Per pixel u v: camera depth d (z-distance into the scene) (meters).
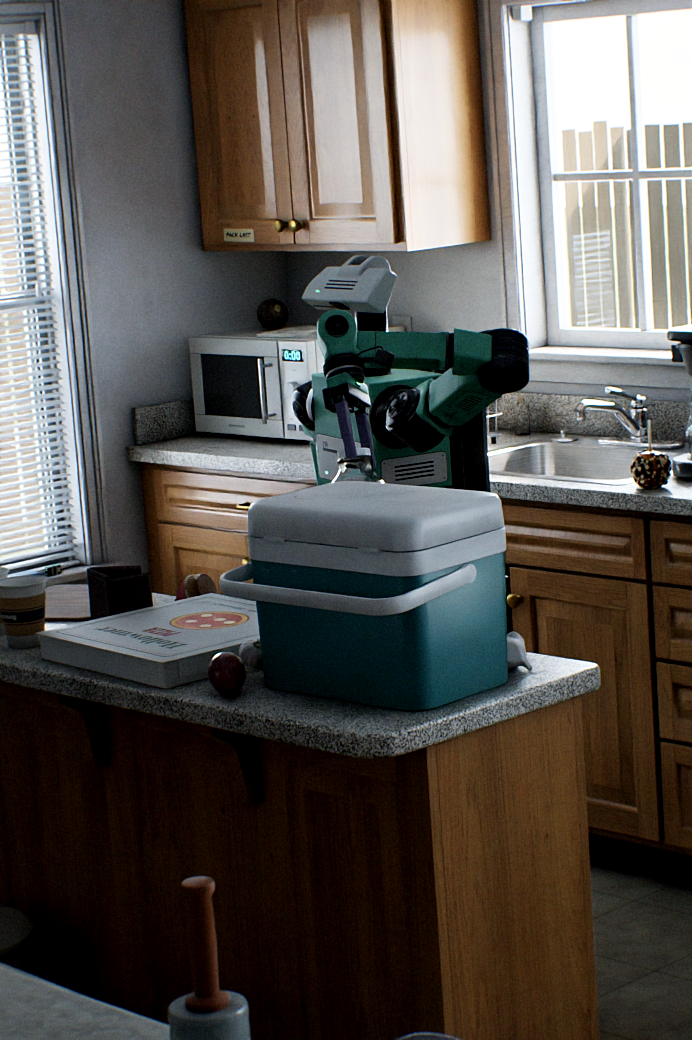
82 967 4.234
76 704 4.017
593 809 5.504
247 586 3.627
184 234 6.580
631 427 5.827
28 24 6.184
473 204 6.205
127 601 4.178
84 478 6.391
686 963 4.981
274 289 6.820
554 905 3.731
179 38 6.516
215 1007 2.551
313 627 3.637
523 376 4.140
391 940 3.637
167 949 4.045
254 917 3.861
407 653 3.519
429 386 4.319
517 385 4.161
